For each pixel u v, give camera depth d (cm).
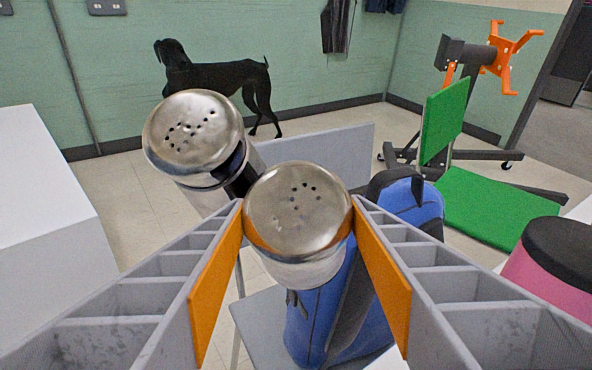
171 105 15.5
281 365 63.2
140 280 7.9
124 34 190.3
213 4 209.7
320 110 307.6
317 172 14.1
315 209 13.5
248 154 17.5
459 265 8.7
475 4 253.0
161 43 161.1
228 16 218.6
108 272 95.3
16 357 5.7
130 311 8.1
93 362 6.6
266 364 63.2
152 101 217.5
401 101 337.0
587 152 270.2
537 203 117.5
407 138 272.1
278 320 71.4
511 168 237.4
